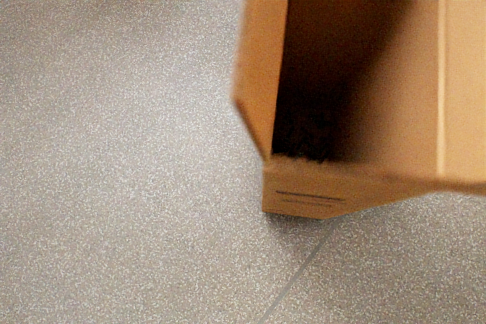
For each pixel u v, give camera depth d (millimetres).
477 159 164
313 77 458
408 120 236
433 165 193
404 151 237
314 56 406
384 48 311
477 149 165
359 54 389
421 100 219
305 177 196
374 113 319
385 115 287
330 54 397
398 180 95
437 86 199
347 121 432
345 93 465
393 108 269
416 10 245
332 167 102
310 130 559
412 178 97
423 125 212
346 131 431
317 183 210
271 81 168
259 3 120
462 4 190
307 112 566
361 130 359
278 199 330
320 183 209
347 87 456
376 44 339
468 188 95
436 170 189
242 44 106
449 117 184
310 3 316
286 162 106
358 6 311
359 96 384
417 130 220
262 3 126
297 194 274
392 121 268
